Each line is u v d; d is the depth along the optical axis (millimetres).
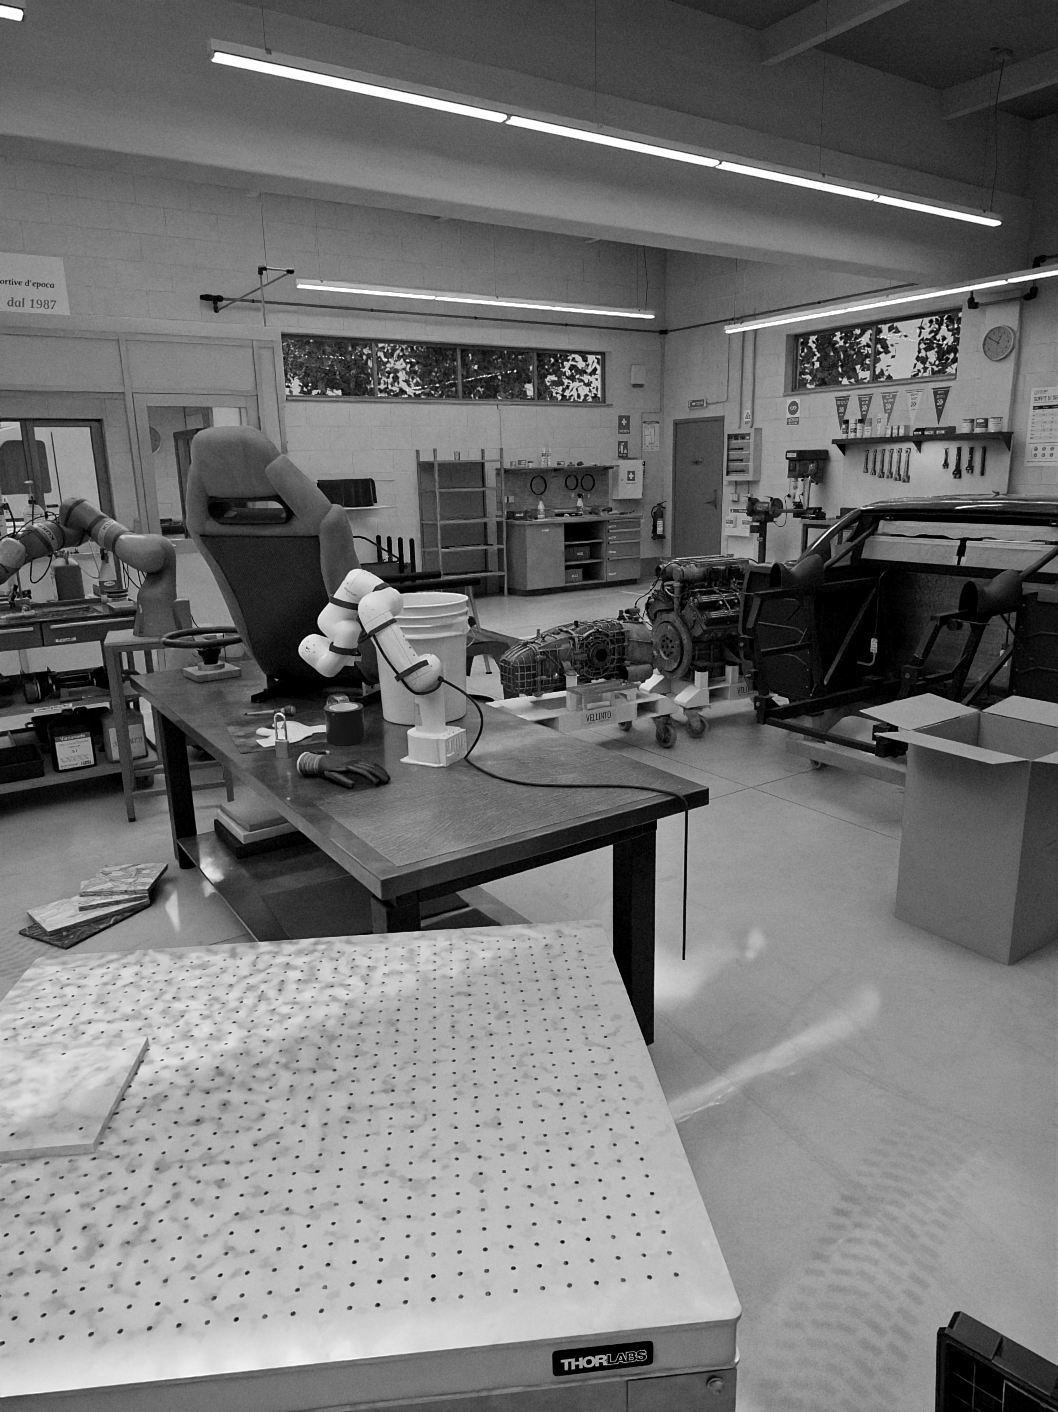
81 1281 873
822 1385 1576
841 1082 2341
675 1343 822
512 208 5527
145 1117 1094
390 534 10790
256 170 4705
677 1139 1038
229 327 6845
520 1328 814
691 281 11895
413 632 2732
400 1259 889
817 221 6919
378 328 10243
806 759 4877
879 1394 1558
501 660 4839
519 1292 850
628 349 12161
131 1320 831
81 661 6734
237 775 2507
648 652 5015
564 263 11386
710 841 3851
